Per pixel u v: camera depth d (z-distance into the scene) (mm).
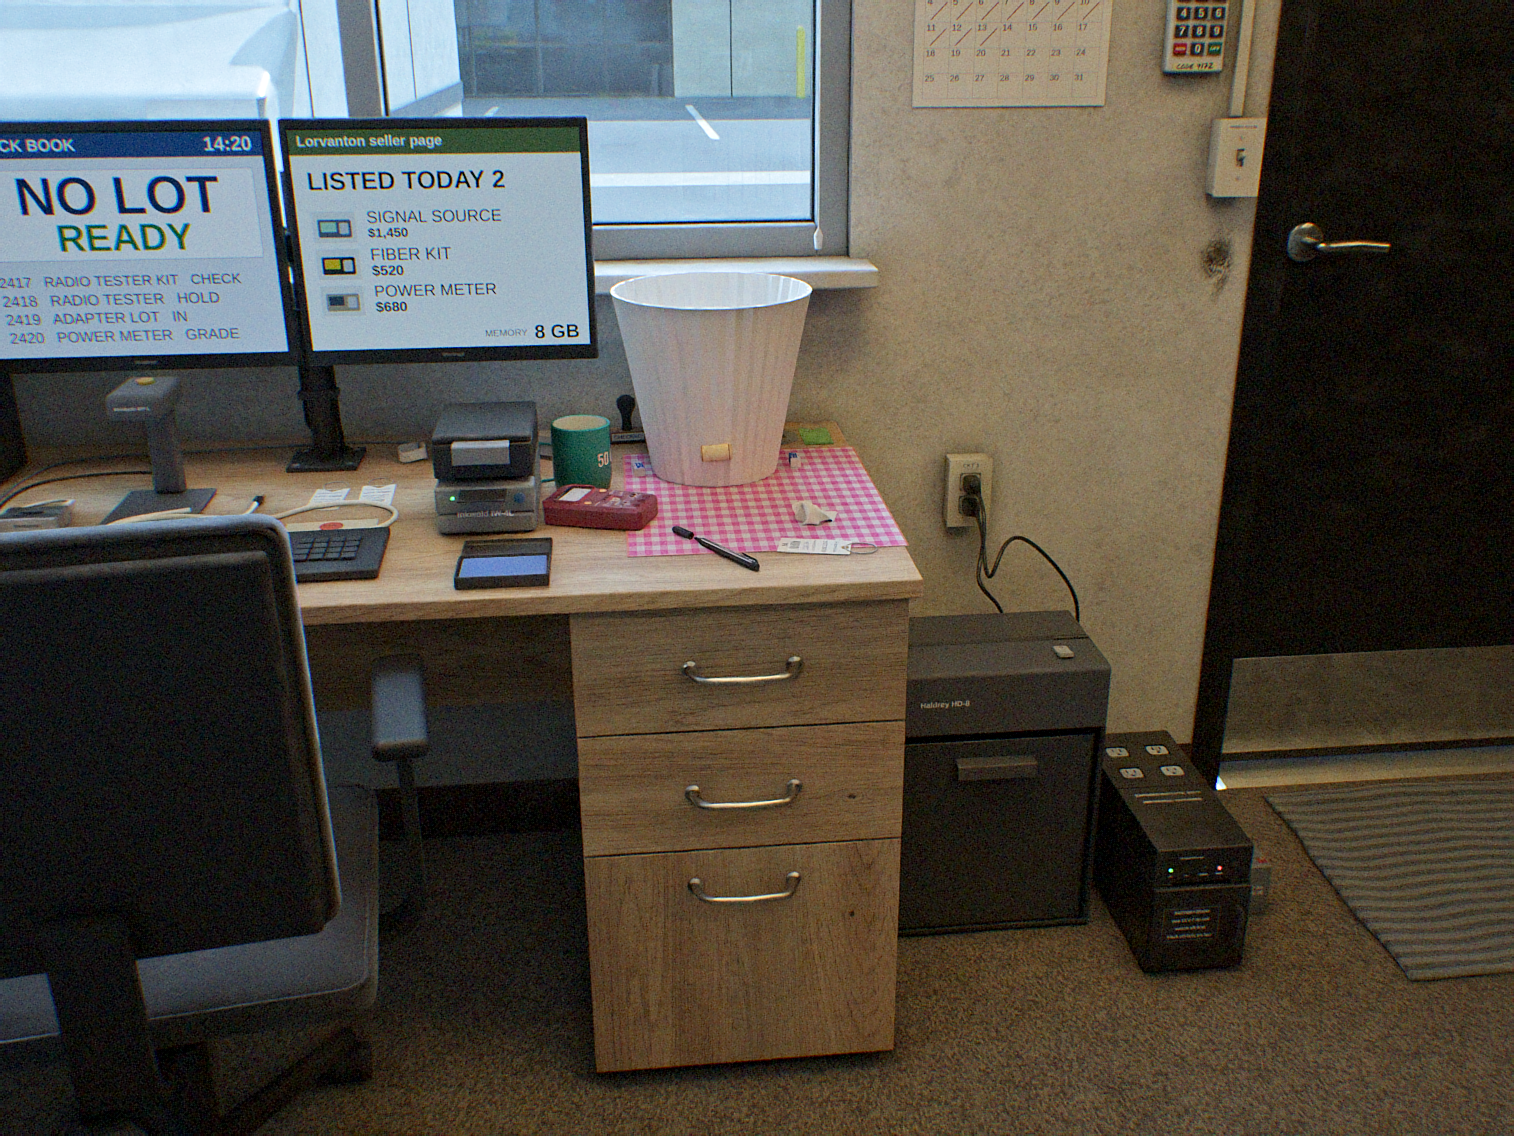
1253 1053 2016
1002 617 2293
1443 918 2303
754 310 1888
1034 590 2497
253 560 1171
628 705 1738
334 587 1675
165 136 1861
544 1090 1949
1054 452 2406
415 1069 1988
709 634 1715
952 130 2192
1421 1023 2075
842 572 1717
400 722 1510
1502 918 2302
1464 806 2623
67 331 1938
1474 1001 2120
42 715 1183
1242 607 2650
